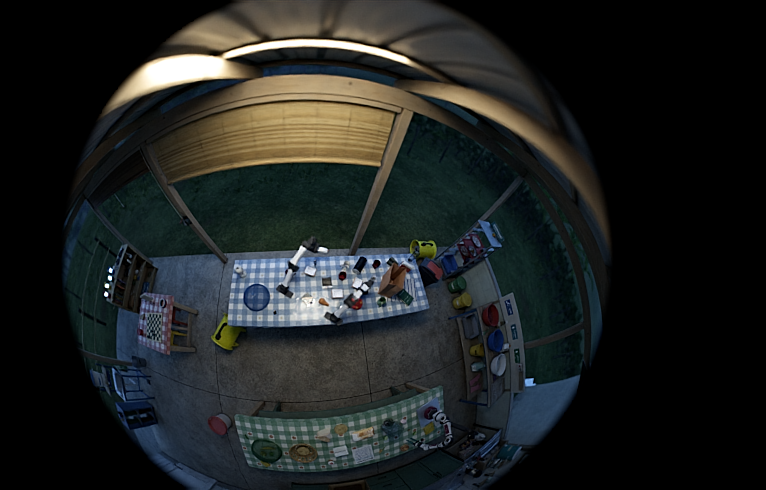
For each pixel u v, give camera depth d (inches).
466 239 95.43
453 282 105.88
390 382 76.17
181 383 52.84
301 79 24.30
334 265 76.42
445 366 81.48
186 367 60.03
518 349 47.54
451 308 103.16
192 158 35.63
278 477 31.27
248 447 29.65
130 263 55.41
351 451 35.39
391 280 75.89
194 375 59.27
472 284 97.52
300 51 16.88
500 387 47.12
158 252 91.99
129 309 47.09
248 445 30.32
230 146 37.53
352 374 77.50
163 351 41.18
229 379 64.87
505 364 50.58
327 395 69.99
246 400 60.69
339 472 39.83
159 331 44.82
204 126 28.63
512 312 59.25
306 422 41.84
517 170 43.68
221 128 31.54
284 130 37.81
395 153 46.95
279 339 82.39
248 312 60.69
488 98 9.88
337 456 31.15
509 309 61.98
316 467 28.99
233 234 112.32
